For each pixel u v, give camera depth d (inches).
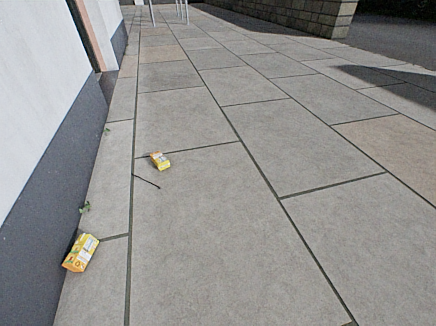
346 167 40.03
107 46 81.55
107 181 37.76
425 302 22.84
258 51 108.84
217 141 46.97
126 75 81.91
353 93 66.81
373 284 24.34
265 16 199.43
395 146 44.97
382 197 34.29
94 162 41.52
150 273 25.60
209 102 62.30
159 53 107.50
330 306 22.73
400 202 33.45
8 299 17.20
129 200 34.41
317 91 68.20
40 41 30.60
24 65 25.86
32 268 20.47
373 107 59.20
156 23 191.95
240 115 56.06
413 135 48.13
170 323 21.73
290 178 37.95
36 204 22.80
